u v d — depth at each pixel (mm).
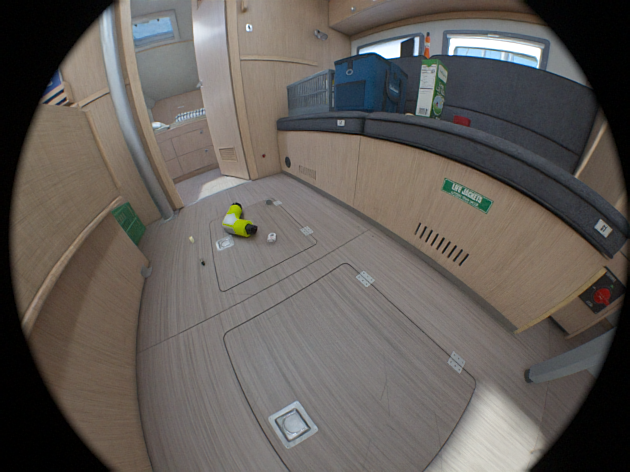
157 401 150
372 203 612
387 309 379
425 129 309
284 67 737
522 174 158
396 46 583
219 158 1236
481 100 341
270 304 400
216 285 437
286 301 408
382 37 601
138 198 628
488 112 346
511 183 185
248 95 749
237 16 345
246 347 306
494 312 291
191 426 138
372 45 683
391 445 137
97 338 118
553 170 96
